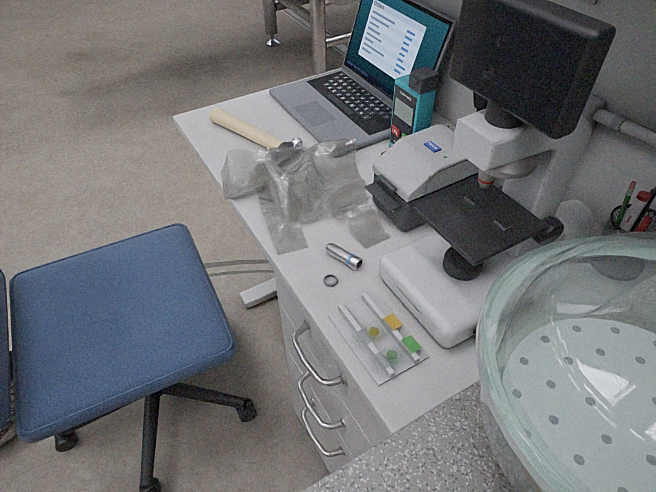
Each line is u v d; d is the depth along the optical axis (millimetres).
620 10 734
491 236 656
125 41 3217
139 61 3015
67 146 2381
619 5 733
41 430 930
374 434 775
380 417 649
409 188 821
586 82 456
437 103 1169
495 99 542
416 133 887
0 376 937
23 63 3000
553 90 474
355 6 3601
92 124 2518
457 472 424
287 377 1495
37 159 2308
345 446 990
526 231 662
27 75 2892
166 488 1279
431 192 852
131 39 3238
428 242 794
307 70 2912
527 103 506
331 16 3478
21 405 964
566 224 803
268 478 1291
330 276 818
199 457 1332
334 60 2999
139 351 1031
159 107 2632
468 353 711
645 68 734
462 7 534
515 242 648
